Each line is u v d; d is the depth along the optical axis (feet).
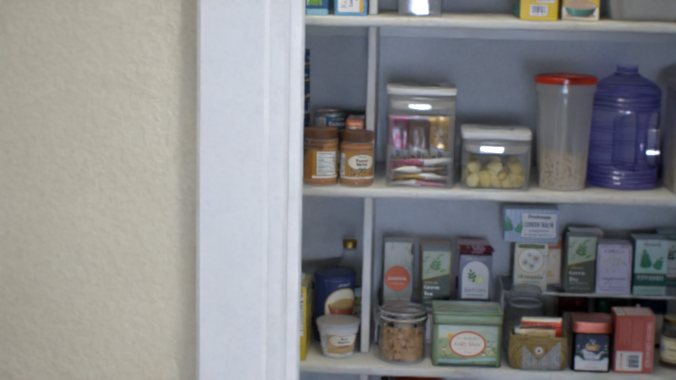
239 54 3.828
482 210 10.703
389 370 9.645
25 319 4.056
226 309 3.961
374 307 10.890
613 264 10.081
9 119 3.952
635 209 10.634
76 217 3.992
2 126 3.957
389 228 10.770
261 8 3.802
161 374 4.062
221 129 3.869
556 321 9.770
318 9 9.262
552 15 9.258
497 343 9.647
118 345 4.054
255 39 3.819
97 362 4.067
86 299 4.034
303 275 9.936
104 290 4.026
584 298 10.255
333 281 10.026
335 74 10.580
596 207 10.648
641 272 10.085
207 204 3.909
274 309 4.007
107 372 4.070
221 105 3.857
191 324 4.030
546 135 10.572
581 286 10.123
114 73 3.911
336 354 9.806
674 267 10.342
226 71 3.839
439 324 9.626
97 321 4.044
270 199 3.950
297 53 4.019
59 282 4.030
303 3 4.037
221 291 3.952
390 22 9.216
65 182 3.975
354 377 11.001
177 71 3.900
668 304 10.752
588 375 9.575
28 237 4.011
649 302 10.200
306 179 9.505
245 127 3.864
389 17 9.245
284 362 4.169
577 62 10.460
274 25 3.861
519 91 10.524
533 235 10.089
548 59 10.468
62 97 3.932
